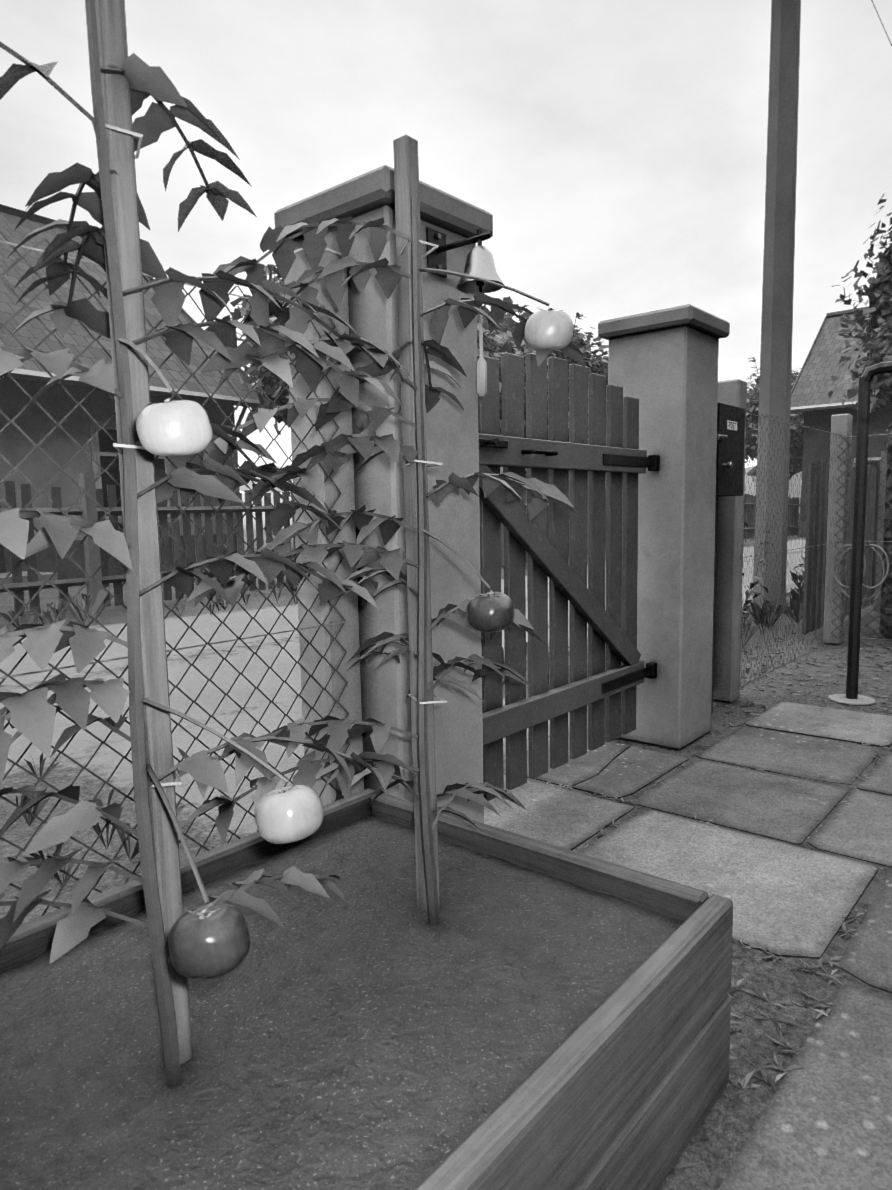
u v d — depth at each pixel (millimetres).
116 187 785
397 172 1111
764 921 1662
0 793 841
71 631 758
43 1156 764
